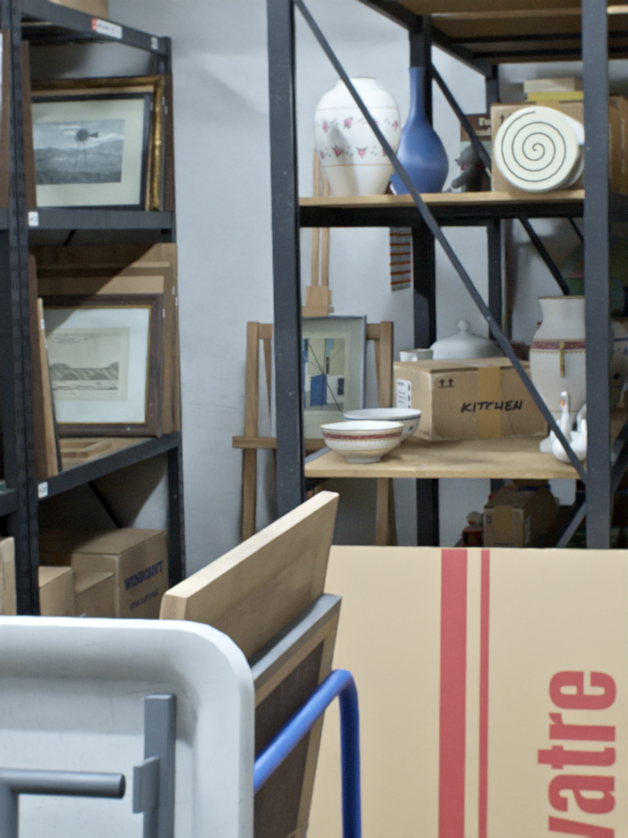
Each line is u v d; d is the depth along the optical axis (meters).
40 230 6.765
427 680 3.253
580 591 3.204
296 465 3.395
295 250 3.410
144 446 6.246
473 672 3.236
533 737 3.207
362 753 3.270
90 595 5.899
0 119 5.017
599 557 3.200
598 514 3.284
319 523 2.145
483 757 3.224
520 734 3.212
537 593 3.220
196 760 1.553
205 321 6.664
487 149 5.292
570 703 3.197
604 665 3.188
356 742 2.267
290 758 2.098
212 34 6.553
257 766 1.813
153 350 6.402
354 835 2.276
